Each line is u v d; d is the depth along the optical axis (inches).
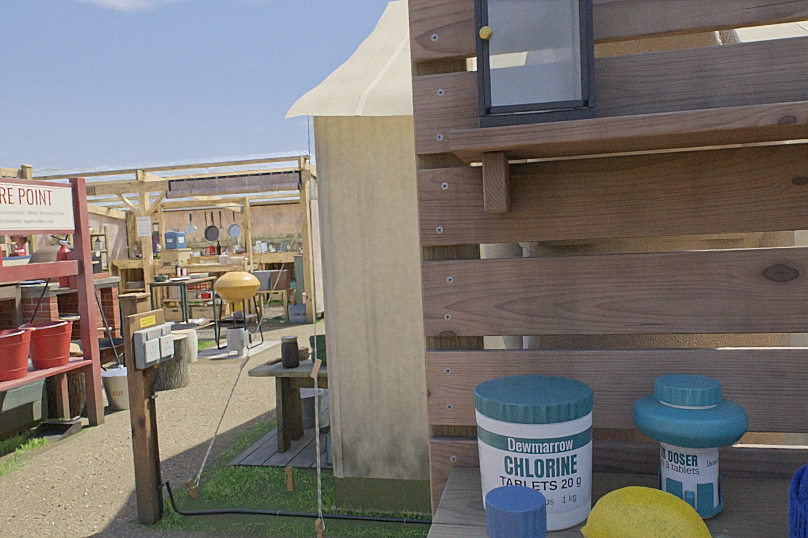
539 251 31.88
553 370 28.21
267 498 108.65
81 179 154.82
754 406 26.47
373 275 98.15
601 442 28.24
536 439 22.29
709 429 21.78
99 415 158.17
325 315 100.74
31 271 139.89
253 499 108.51
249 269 334.90
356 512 100.84
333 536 93.81
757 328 26.19
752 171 25.82
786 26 94.78
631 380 27.50
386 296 97.84
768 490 25.20
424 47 28.43
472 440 29.35
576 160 27.32
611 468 27.94
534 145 22.95
